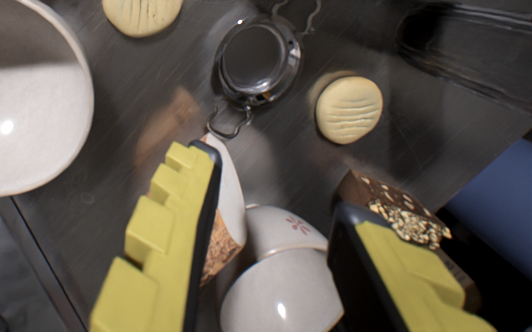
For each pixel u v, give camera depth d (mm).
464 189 899
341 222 60
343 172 235
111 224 223
